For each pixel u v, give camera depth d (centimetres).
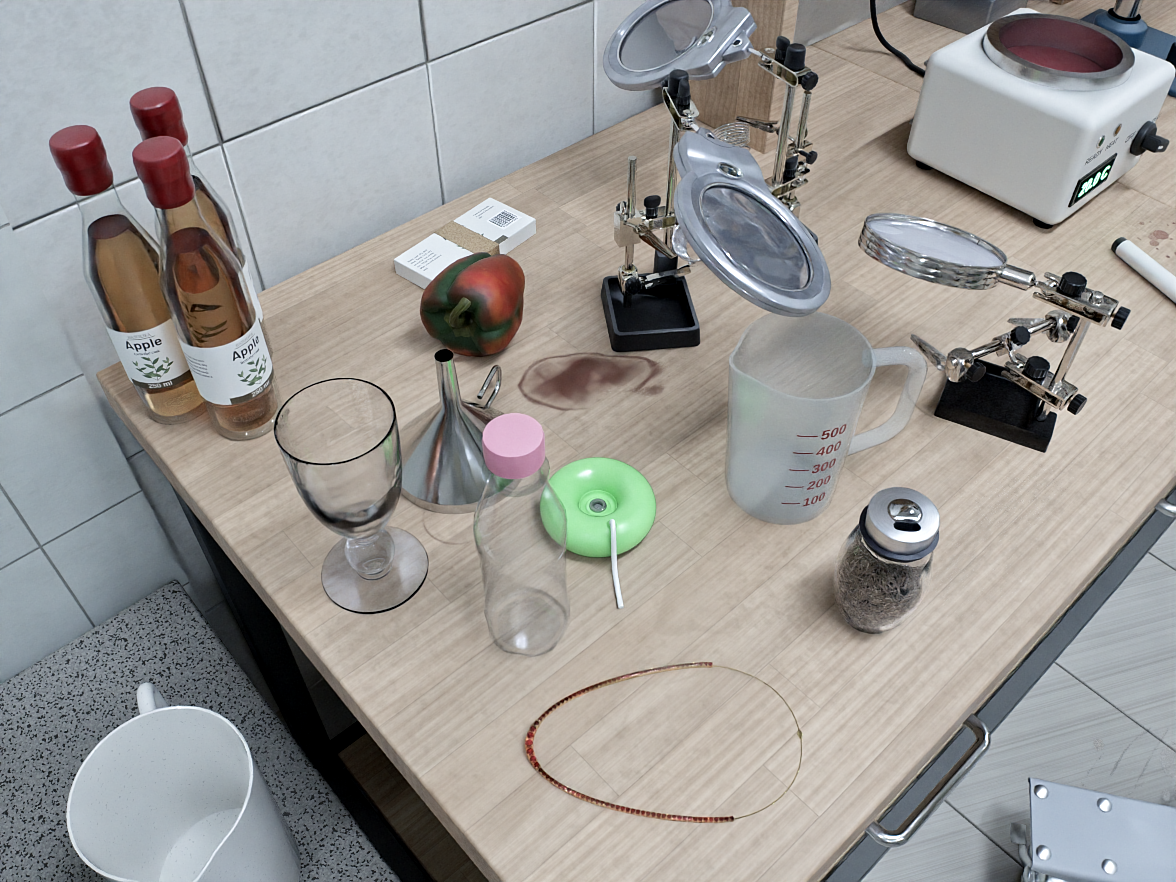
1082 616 144.1
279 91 78.9
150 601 94.9
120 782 69.8
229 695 88.0
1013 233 91.9
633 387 77.7
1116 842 124.3
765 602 64.0
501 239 88.5
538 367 79.3
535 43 94.4
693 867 52.4
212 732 70.8
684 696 59.4
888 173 98.9
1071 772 146.5
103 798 68.2
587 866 52.5
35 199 70.2
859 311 84.0
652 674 60.4
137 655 90.8
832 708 58.8
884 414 75.6
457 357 80.1
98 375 79.0
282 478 71.3
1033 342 81.3
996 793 144.5
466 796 55.2
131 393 77.5
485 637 62.3
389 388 77.7
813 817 54.2
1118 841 124.4
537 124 100.7
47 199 70.8
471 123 94.6
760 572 65.6
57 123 68.3
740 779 55.8
